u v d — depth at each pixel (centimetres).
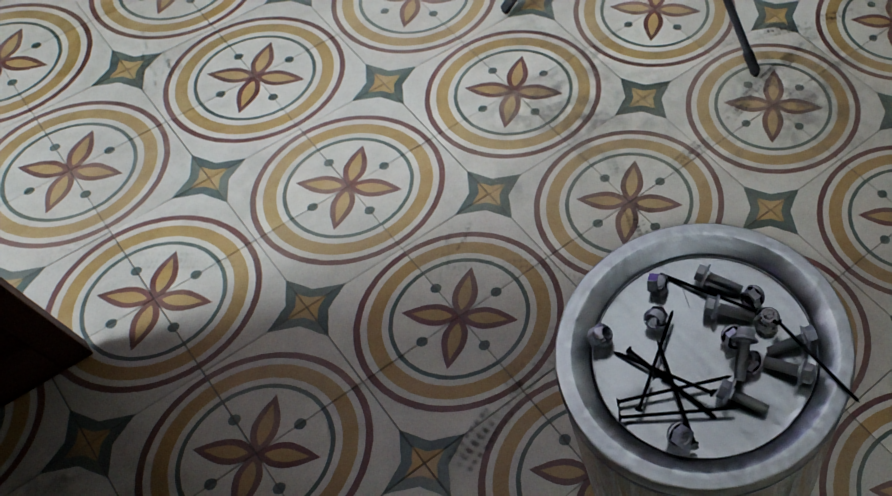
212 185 168.0
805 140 177.2
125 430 141.8
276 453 140.3
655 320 86.3
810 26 194.7
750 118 180.0
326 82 182.6
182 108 178.0
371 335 151.8
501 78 184.4
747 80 185.6
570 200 168.0
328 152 172.8
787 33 193.3
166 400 144.7
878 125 179.8
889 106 182.6
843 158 175.0
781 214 167.4
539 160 173.0
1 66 183.2
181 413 143.5
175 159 171.1
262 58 185.9
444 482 138.4
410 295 156.2
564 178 170.7
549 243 162.7
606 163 172.9
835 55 190.1
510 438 142.5
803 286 88.3
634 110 180.4
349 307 154.6
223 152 172.3
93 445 140.3
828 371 82.3
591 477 94.3
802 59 189.2
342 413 144.1
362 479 138.4
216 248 160.5
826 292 87.3
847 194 170.3
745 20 195.2
